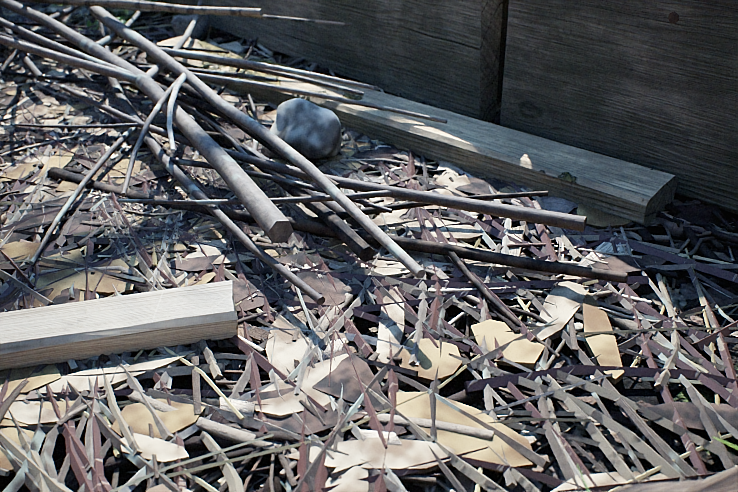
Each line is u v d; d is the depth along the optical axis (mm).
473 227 538
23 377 415
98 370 420
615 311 457
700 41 524
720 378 402
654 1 537
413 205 540
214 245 525
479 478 352
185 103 742
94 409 395
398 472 357
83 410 395
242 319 454
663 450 362
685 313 451
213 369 417
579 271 465
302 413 389
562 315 450
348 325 448
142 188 596
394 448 367
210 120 644
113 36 784
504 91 655
